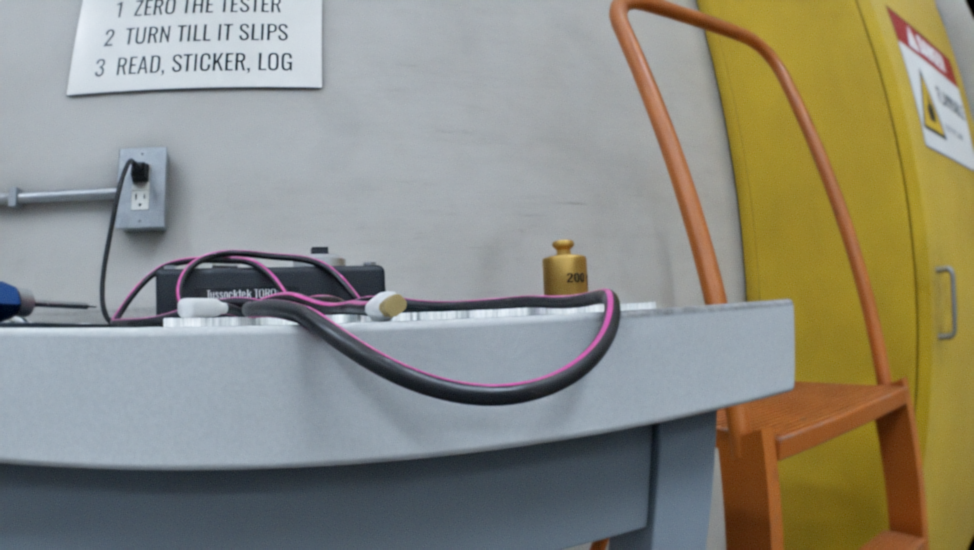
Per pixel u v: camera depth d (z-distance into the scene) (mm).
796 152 872
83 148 806
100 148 811
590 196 975
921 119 615
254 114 866
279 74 872
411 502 213
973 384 624
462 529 216
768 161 952
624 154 1000
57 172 794
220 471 200
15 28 789
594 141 988
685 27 1077
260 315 196
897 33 629
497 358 188
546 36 989
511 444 187
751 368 213
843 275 773
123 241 810
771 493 377
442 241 910
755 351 214
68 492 186
